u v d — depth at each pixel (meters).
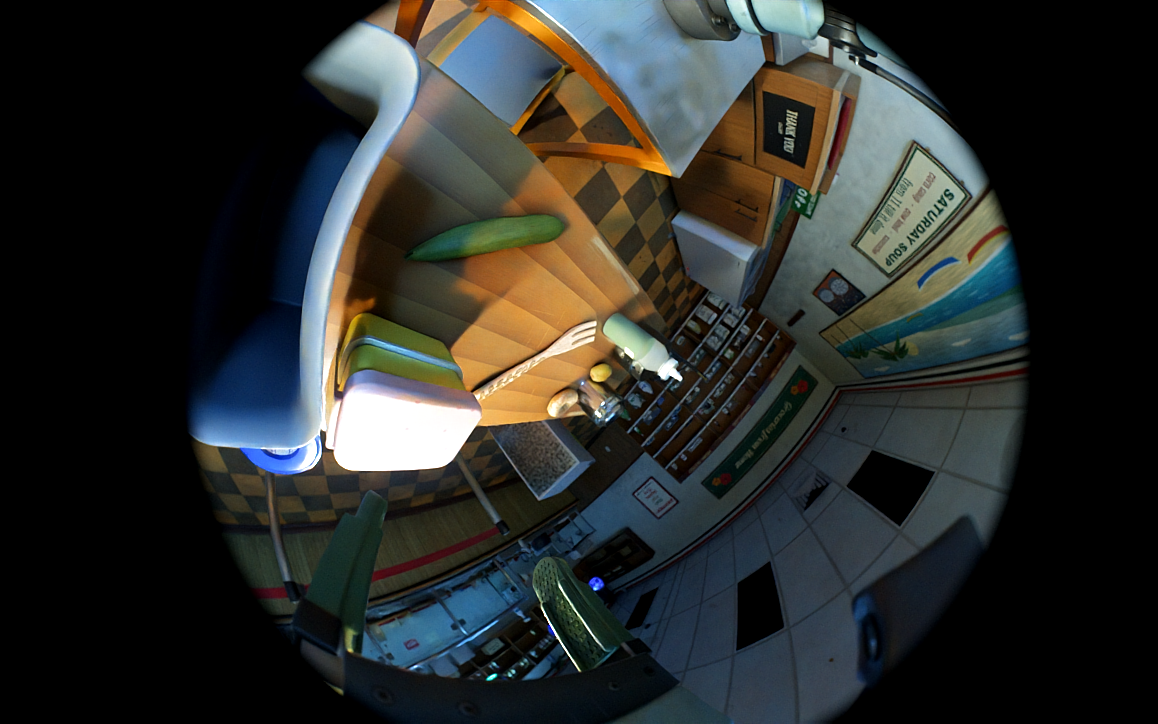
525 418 0.528
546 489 1.643
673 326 4.026
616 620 0.068
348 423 0.098
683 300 3.563
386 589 0.817
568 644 0.057
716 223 1.580
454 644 0.820
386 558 1.079
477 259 0.225
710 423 4.037
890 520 0.689
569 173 1.032
